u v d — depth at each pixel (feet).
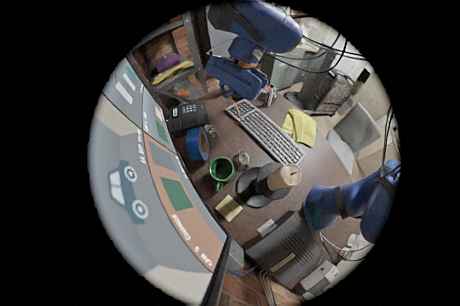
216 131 1.597
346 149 2.560
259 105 1.787
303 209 1.231
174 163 0.609
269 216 1.222
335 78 2.345
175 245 0.199
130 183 0.183
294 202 1.276
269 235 0.970
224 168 1.397
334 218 0.884
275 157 1.412
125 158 0.199
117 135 0.181
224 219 1.204
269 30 0.266
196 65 1.436
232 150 1.500
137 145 0.294
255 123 1.570
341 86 2.646
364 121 1.621
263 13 0.164
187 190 0.559
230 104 1.785
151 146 0.414
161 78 1.327
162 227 0.208
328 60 1.942
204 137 1.371
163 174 0.407
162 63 1.425
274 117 1.704
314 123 1.655
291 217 1.034
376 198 0.272
